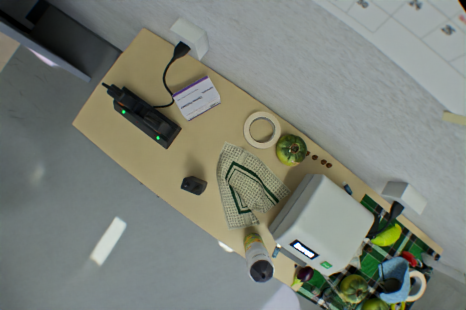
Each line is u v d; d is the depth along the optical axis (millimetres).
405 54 203
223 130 677
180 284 1527
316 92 418
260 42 386
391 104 292
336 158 676
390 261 652
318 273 659
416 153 344
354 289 591
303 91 450
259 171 659
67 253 1535
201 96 605
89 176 1557
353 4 195
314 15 248
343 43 258
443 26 154
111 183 1555
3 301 1519
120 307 1519
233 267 1531
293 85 455
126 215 1546
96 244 1538
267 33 347
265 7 290
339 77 327
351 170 674
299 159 612
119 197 1551
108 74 685
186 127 677
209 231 666
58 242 1538
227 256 1534
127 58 687
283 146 614
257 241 585
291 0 248
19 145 1568
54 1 1314
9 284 1525
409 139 328
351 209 515
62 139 1568
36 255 1534
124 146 676
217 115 679
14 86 1588
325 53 300
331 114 454
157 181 672
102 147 676
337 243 503
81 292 1523
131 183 1555
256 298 1521
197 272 1530
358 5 192
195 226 1543
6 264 1531
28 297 1521
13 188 1555
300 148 607
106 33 1232
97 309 1518
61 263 1532
